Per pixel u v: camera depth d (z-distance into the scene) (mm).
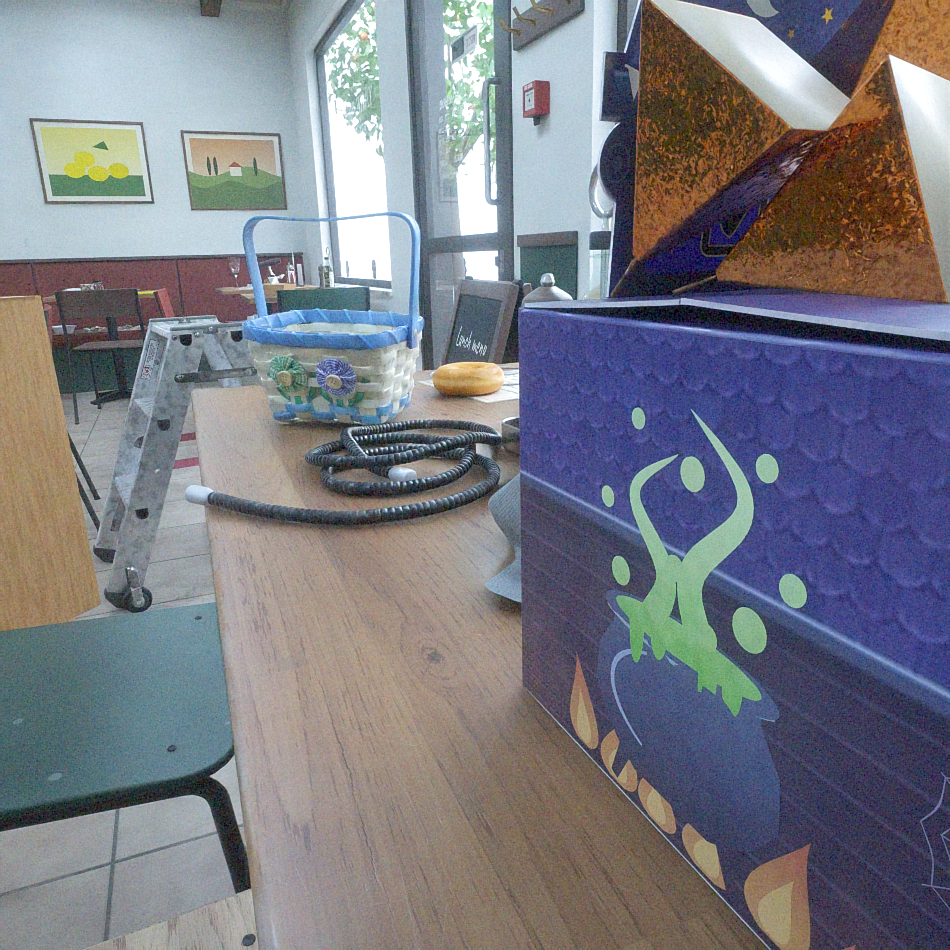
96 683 880
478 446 742
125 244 5925
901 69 184
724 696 203
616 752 259
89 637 990
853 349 149
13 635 1001
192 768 727
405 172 3678
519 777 271
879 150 187
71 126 5581
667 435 208
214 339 2392
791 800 185
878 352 144
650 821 248
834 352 153
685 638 215
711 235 305
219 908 568
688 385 197
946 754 144
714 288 315
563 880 226
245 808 261
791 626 176
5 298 1561
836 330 175
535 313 266
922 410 138
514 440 698
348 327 921
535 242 2447
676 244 261
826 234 208
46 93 5474
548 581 289
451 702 318
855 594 158
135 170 5813
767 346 169
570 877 227
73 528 1762
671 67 212
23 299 1597
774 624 181
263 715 312
